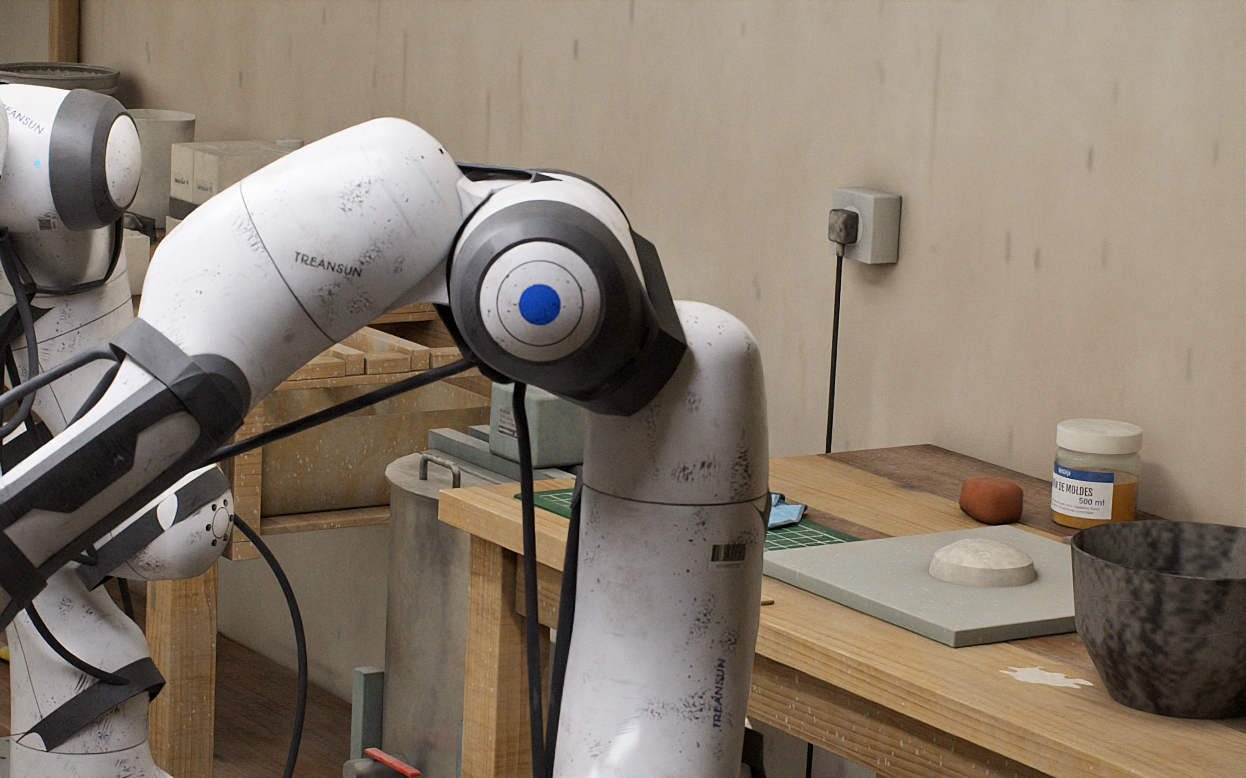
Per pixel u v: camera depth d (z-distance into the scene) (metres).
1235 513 4.053
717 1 4.820
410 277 2.124
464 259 2.064
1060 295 4.278
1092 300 4.230
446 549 4.475
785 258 4.730
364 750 4.680
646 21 4.962
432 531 4.486
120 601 6.174
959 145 4.416
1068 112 4.244
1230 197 4.026
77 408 2.836
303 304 2.106
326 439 4.929
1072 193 4.248
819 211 4.662
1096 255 4.219
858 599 3.655
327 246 2.097
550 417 4.539
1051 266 4.288
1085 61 4.213
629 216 5.029
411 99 5.504
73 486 2.078
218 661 5.831
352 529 5.745
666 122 4.938
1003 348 4.372
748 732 2.212
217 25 6.016
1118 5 4.159
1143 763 3.177
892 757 3.525
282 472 4.904
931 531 4.021
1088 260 4.232
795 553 3.812
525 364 2.060
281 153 5.462
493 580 4.088
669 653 2.132
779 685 3.674
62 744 2.910
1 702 5.548
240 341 2.099
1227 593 3.258
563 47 5.141
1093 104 4.206
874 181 4.561
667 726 2.120
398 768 4.482
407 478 4.565
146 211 5.891
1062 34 4.244
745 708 2.157
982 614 3.594
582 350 2.058
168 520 2.842
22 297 2.681
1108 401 4.219
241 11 5.942
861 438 4.619
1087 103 4.215
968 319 4.424
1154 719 3.317
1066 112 4.247
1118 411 4.205
